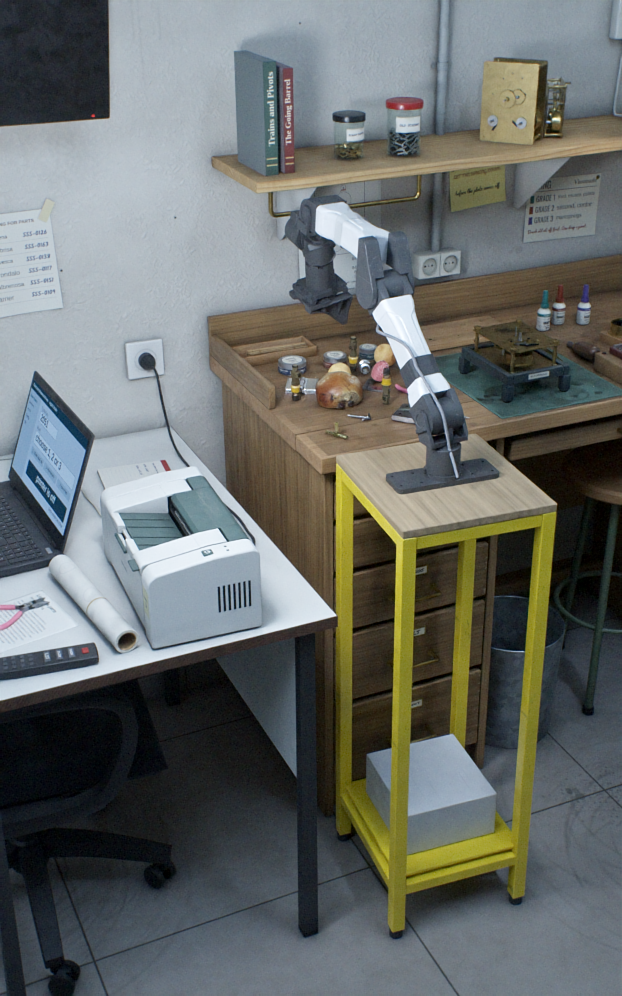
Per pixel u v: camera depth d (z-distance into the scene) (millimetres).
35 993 2495
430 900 2698
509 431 2635
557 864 2791
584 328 3111
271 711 2541
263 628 2238
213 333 2934
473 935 2615
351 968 2540
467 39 2924
